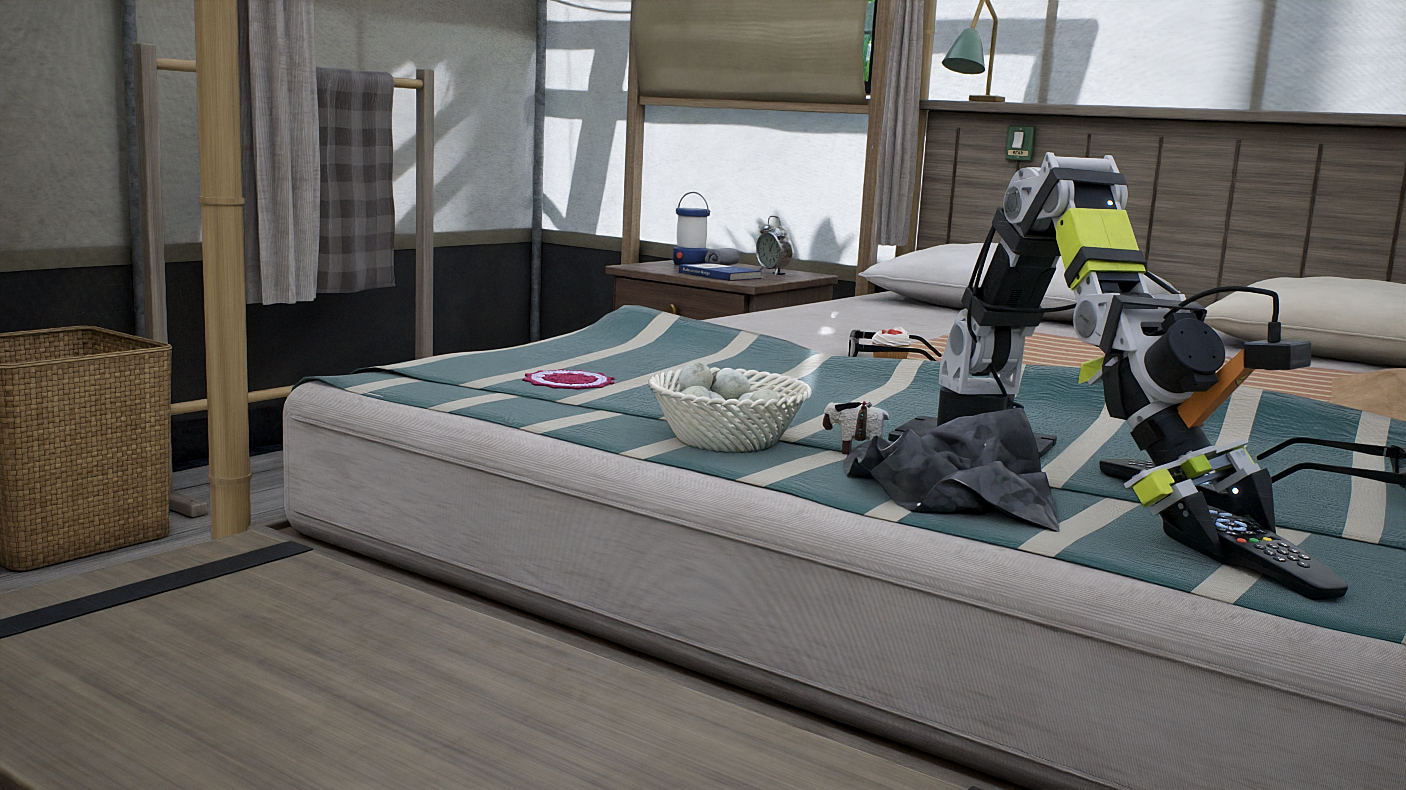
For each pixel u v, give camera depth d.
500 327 4.137
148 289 2.860
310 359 3.557
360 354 3.697
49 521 2.528
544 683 1.097
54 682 1.053
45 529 2.525
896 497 1.295
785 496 1.317
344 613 1.227
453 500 1.555
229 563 1.338
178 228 3.166
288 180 1.713
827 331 2.430
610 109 3.960
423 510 1.590
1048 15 3.121
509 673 1.114
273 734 0.985
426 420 1.592
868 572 1.222
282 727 0.996
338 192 3.216
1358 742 0.988
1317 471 1.524
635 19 3.711
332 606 1.242
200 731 0.984
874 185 3.398
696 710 1.062
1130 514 1.309
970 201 3.196
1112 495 1.368
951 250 2.861
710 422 1.439
